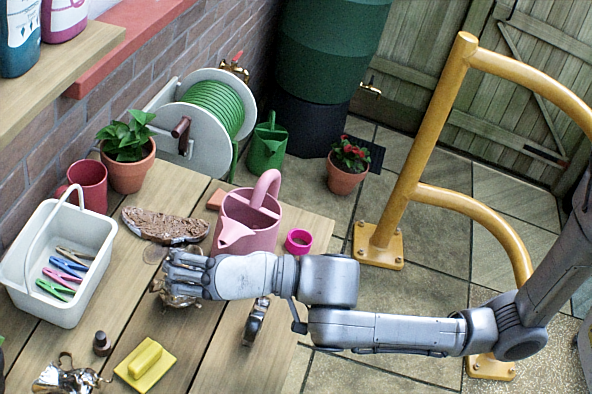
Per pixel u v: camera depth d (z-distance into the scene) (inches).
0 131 21.32
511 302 33.38
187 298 35.71
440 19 108.96
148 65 53.18
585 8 94.70
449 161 123.22
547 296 29.43
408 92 121.96
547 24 99.78
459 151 129.08
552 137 115.71
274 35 112.33
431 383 78.75
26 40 23.62
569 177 120.02
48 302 30.43
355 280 31.53
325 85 99.74
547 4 97.19
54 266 36.41
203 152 56.07
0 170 32.41
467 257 101.06
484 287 96.49
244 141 110.97
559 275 28.13
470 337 32.55
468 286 95.79
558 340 90.18
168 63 58.41
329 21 90.27
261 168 102.47
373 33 94.36
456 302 92.03
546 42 102.47
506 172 128.44
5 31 22.48
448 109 75.97
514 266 80.46
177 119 54.24
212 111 55.67
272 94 109.15
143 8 47.26
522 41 104.11
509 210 115.35
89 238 37.76
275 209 39.13
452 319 33.03
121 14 45.61
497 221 85.35
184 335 35.49
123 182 42.11
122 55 41.92
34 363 30.64
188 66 66.02
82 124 43.26
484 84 112.88
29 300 31.47
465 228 107.15
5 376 29.36
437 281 94.74
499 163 123.95
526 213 116.20
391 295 90.07
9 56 23.25
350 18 89.74
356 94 125.50
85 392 28.08
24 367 30.18
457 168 121.97
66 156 42.15
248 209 40.61
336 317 30.68
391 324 31.80
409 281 93.28
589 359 22.07
